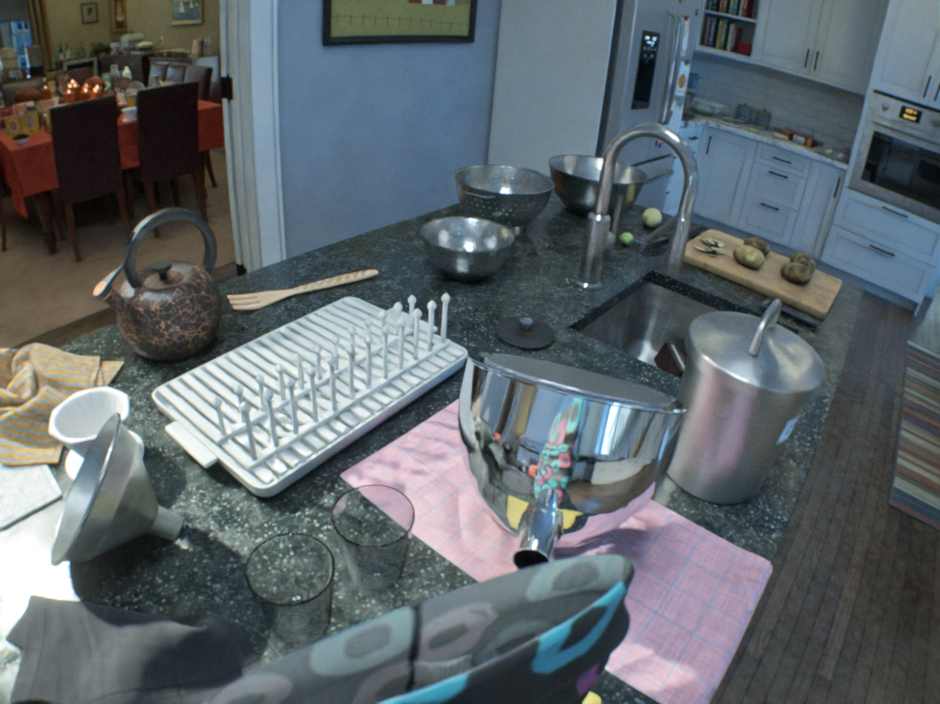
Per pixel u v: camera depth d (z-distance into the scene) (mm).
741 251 1328
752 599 572
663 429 455
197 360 883
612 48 2567
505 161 3189
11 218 3843
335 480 697
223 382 829
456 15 2588
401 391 845
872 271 3621
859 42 3259
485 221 1247
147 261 3240
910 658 1371
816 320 1140
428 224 1209
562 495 451
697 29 4025
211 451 679
